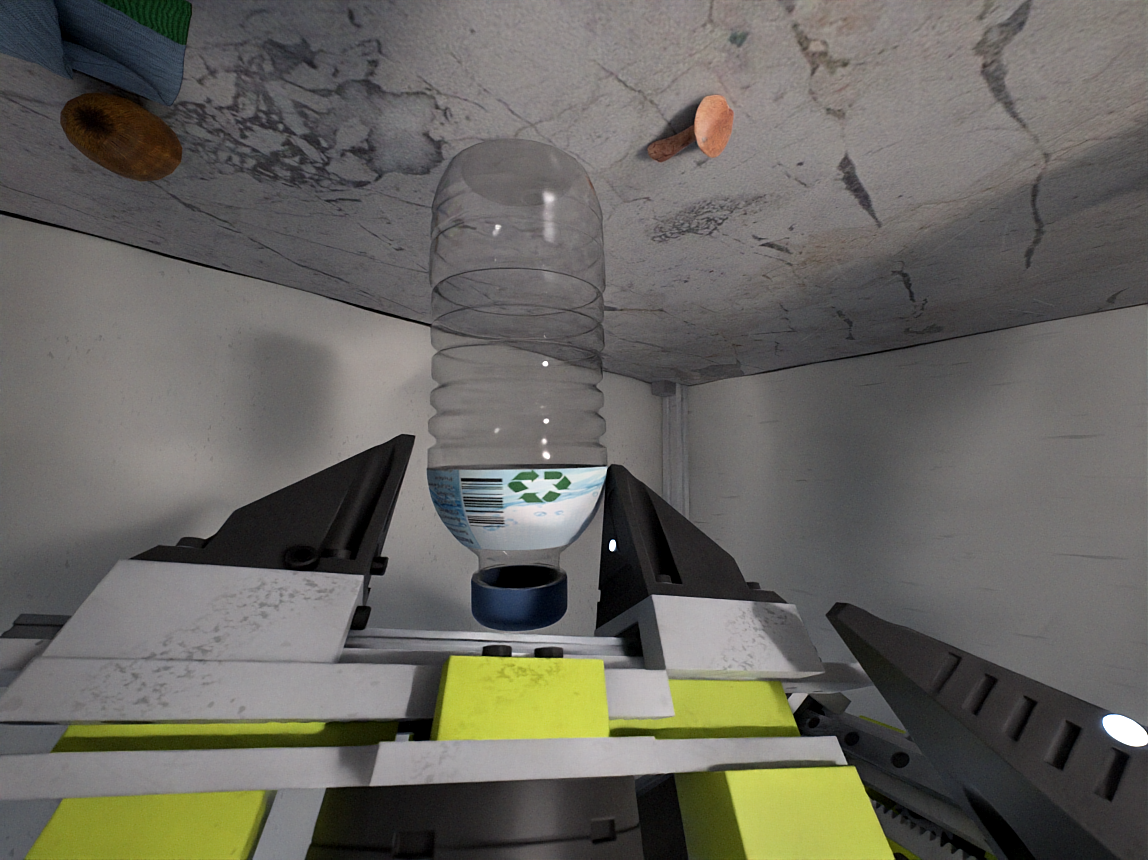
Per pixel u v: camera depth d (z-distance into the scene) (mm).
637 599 120
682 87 278
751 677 113
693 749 89
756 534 883
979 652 631
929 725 91
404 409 656
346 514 116
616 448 927
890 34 244
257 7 237
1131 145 316
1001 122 299
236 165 354
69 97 295
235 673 77
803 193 374
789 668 109
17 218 465
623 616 125
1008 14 233
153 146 292
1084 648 561
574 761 73
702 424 1009
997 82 271
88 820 75
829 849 79
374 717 78
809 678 119
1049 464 607
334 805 74
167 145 298
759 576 867
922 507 705
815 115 297
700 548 136
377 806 70
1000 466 643
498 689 78
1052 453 606
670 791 1007
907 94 280
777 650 112
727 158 336
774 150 328
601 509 884
